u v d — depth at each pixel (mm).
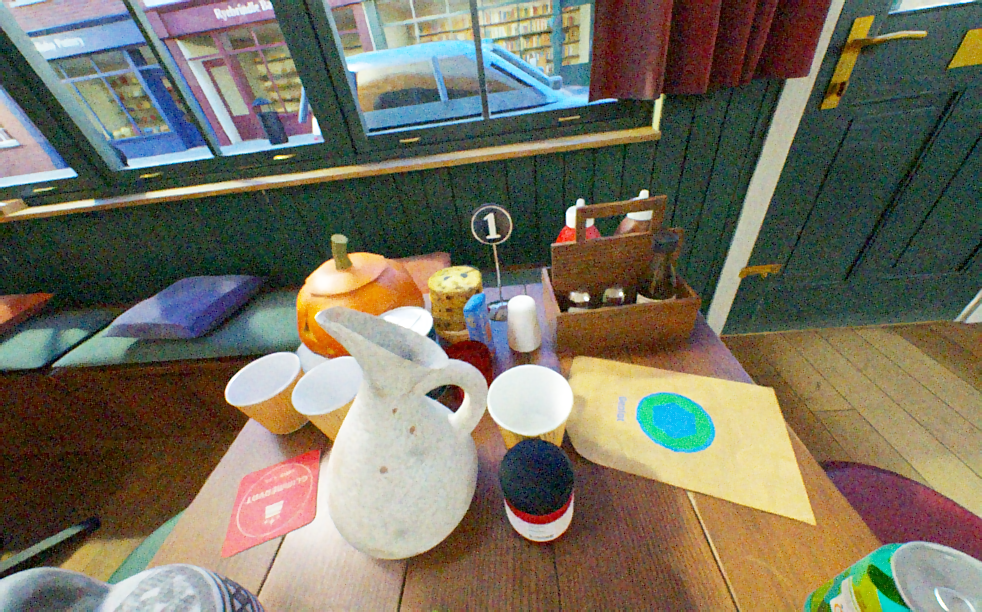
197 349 1037
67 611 219
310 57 998
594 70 816
